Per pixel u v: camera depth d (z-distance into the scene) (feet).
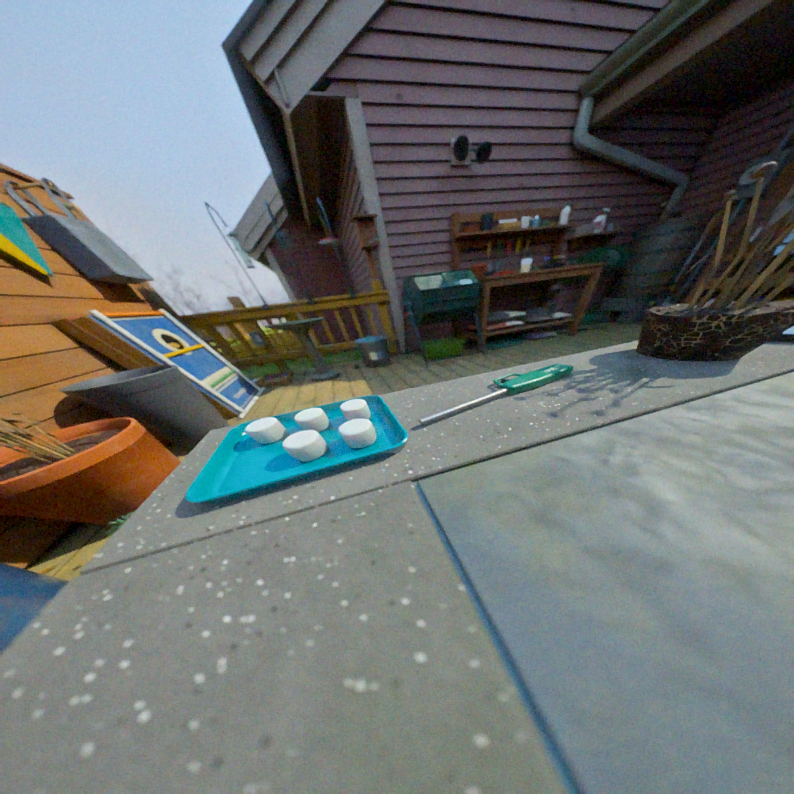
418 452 0.659
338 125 4.931
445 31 4.147
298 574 0.393
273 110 5.013
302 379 7.014
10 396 2.455
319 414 0.786
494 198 6.085
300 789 0.216
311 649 0.304
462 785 0.209
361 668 0.283
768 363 0.909
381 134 4.770
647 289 7.747
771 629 0.274
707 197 6.990
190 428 3.446
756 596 0.301
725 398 0.727
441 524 0.449
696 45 3.906
